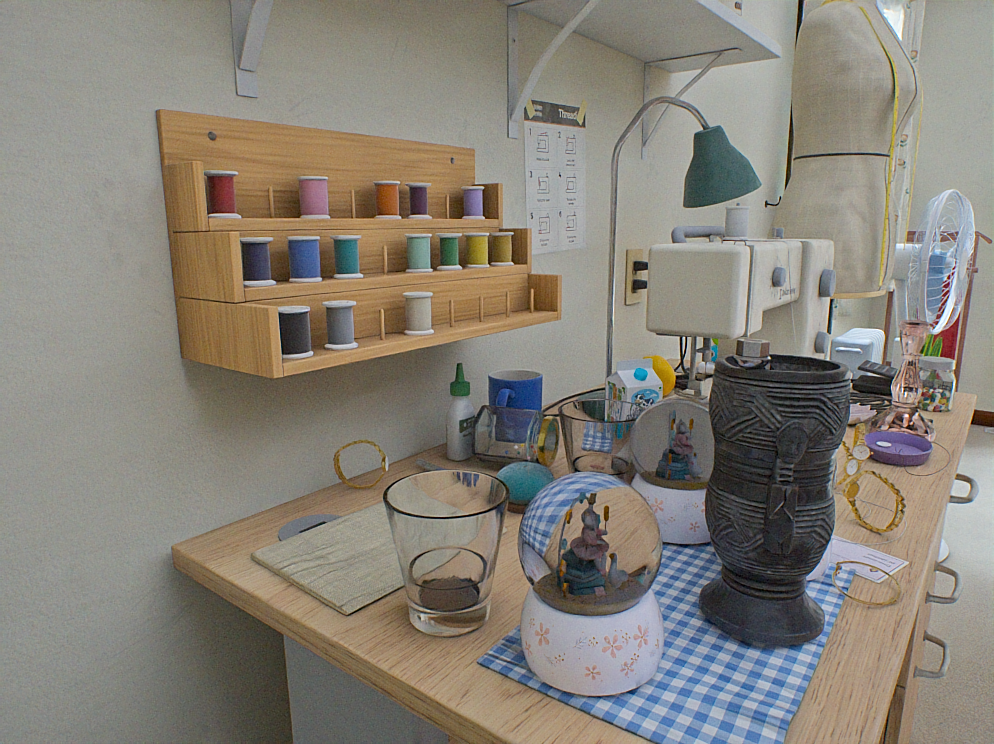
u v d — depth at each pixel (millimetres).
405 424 935
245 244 611
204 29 645
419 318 720
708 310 720
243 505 747
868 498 760
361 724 577
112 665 652
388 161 837
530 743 404
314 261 659
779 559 475
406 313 726
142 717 683
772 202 2119
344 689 584
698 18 1055
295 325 594
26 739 597
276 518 722
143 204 621
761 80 1902
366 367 865
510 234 901
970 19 3292
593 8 1005
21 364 560
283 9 708
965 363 3559
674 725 413
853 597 546
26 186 546
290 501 767
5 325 547
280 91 718
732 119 1761
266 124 699
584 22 1075
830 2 1500
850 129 1462
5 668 577
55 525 596
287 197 730
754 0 1784
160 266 641
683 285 733
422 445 968
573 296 1243
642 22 1076
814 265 894
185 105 640
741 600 504
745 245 726
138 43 599
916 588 570
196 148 644
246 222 641
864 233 1493
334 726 606
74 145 570
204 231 610
